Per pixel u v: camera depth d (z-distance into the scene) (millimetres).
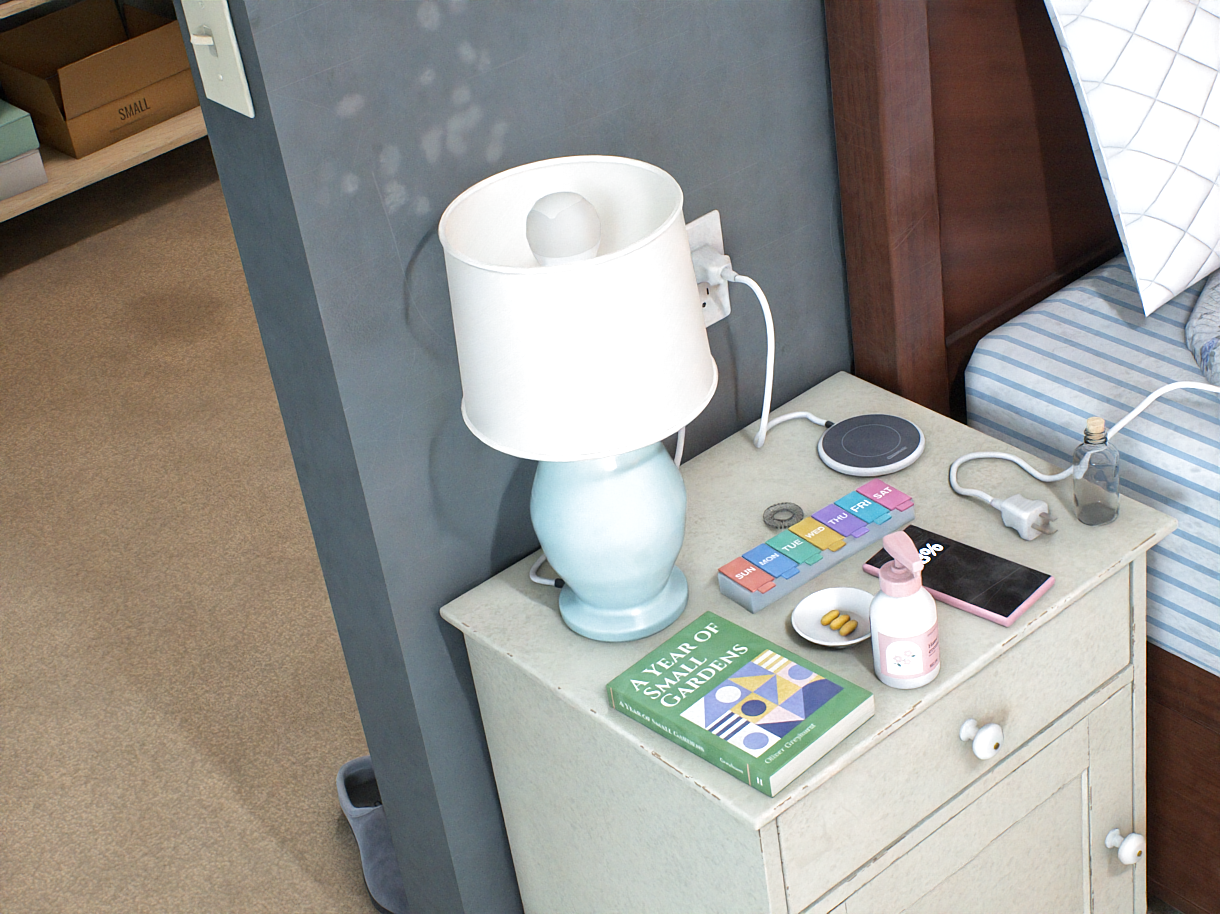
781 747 1665
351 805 2562
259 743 2776
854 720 1699
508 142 1797
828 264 2118
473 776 2046
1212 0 2000
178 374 3637
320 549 1969
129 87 4134
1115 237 2324
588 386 1645
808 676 1733
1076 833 2015
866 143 2007
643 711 1734
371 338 1776
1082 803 2001
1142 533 1873
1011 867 1959
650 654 1785
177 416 3517
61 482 3391
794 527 1908
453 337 1834
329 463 1860
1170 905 2333
